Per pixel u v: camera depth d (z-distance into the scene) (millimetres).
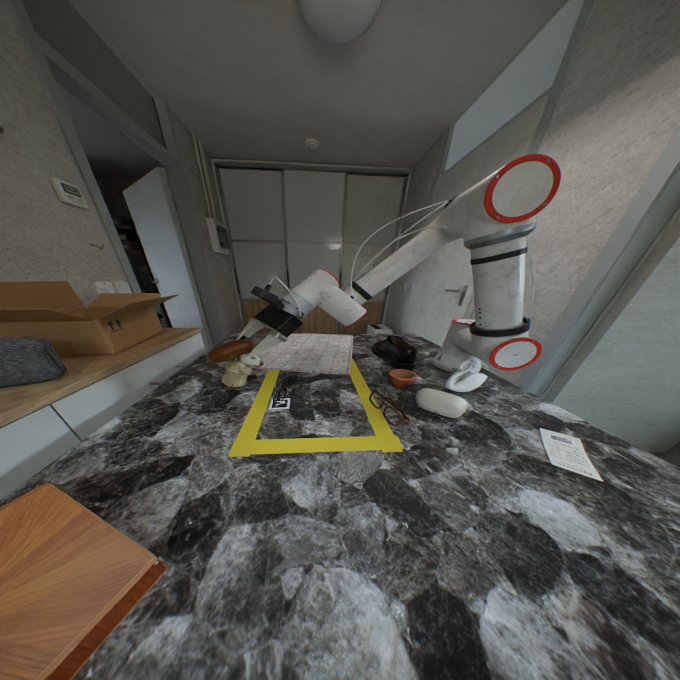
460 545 242
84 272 835
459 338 645
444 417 469
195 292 1864
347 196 2118
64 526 230
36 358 420
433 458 360
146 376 632
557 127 827
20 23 646
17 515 240
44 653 153
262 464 343
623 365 852
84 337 561
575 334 799
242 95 1244
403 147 1704
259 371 685
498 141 1057
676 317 749
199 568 219
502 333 493
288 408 492
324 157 1863
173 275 1940
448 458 361
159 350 684
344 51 995
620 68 658
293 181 2011
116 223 2253
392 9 837
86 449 366
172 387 576
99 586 186
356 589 206
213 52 1009
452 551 237
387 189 2107
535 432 427
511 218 375
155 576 207
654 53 593
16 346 396
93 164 2048
